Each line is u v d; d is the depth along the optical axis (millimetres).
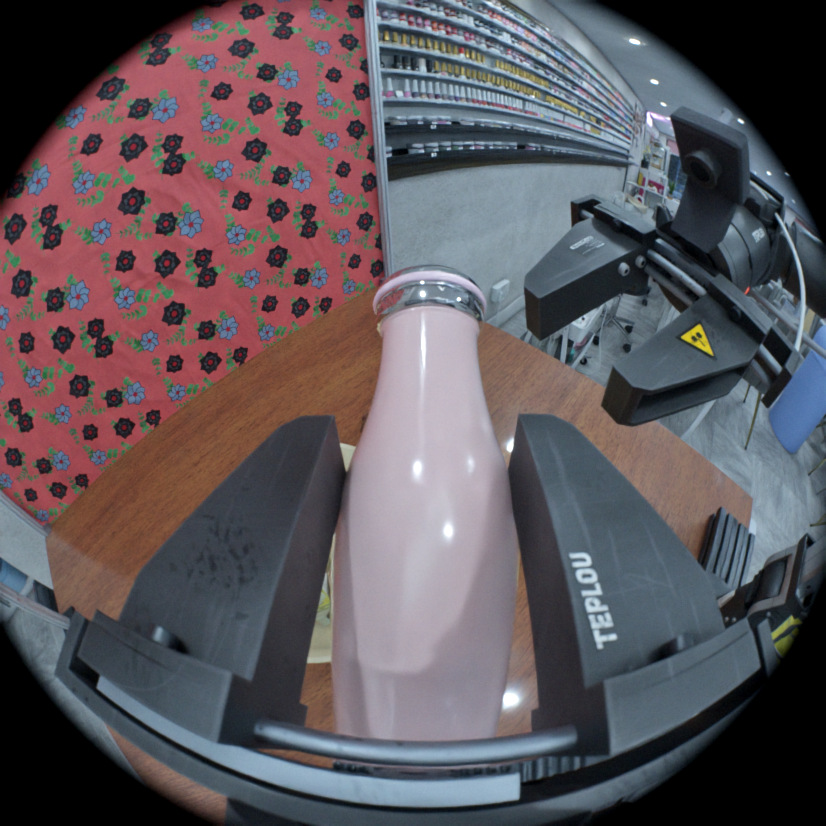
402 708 66
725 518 361
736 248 86
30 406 326
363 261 807
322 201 622
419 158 795
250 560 56
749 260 89
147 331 492
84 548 402
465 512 83
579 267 121
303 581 64
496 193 1324
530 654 326
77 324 364
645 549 51
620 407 102
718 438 1399
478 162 1082
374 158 634
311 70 383
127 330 457
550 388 617
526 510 79
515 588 89
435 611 74
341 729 73
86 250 315
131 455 551
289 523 64
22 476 333
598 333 1896
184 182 390
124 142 253
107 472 522
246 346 693
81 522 438
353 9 294
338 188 627
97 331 405
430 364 105
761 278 109
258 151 450
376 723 66
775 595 140
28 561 442
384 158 632
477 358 118
